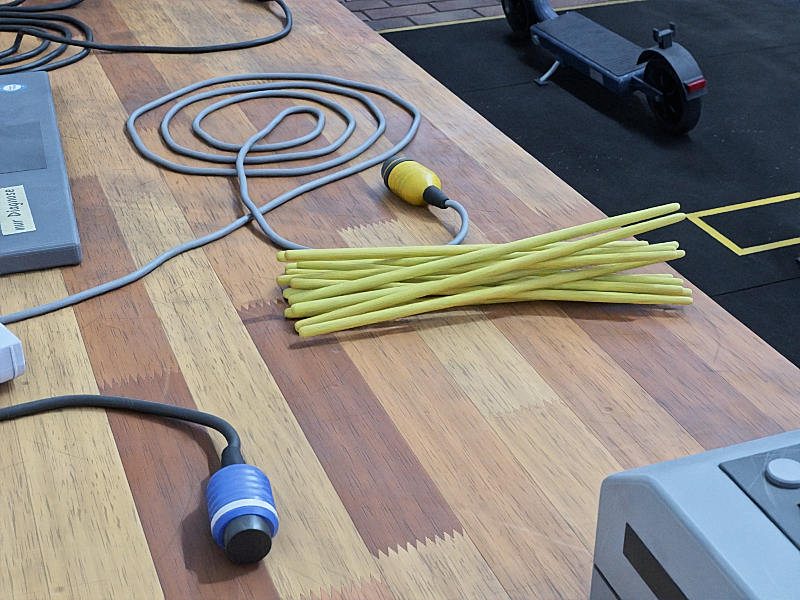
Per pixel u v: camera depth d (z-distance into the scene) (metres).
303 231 0.753
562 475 0.539
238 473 0.506
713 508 0.382
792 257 2.514
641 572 0.411
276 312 0.666
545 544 0.499
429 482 0.535
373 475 0.540
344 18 1.147
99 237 0.747
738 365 0.616
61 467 0.546
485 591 0.475
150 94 0.969
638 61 3.112
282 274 0.704
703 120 3.192
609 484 0.425
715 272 2.460
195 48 1.056
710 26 3.912
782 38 3.798
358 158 0.853
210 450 0.556
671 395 0.593
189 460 0.550
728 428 0.569
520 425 0.572
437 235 0.747
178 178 0.825
